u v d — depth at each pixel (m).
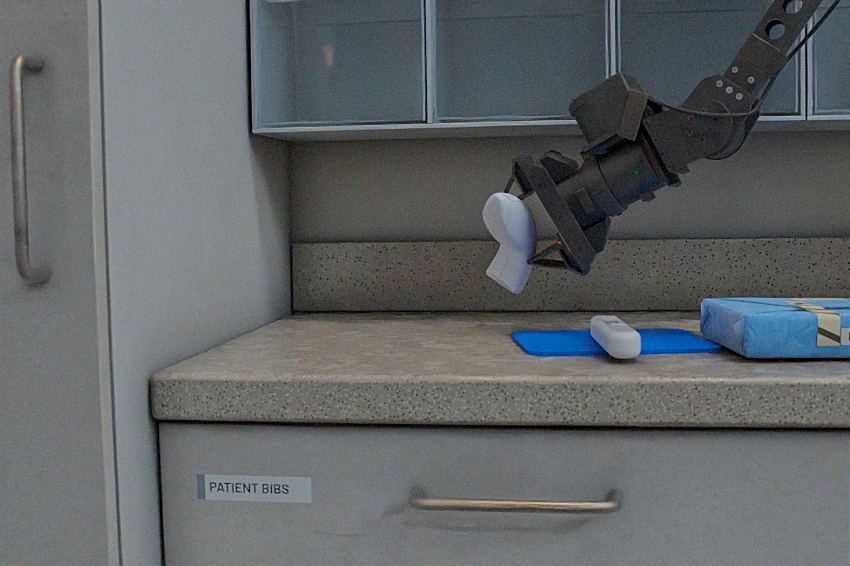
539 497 0.832
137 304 0.843
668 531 0.820
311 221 1.338
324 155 1.329
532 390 0.812
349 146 1.324
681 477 0.815
